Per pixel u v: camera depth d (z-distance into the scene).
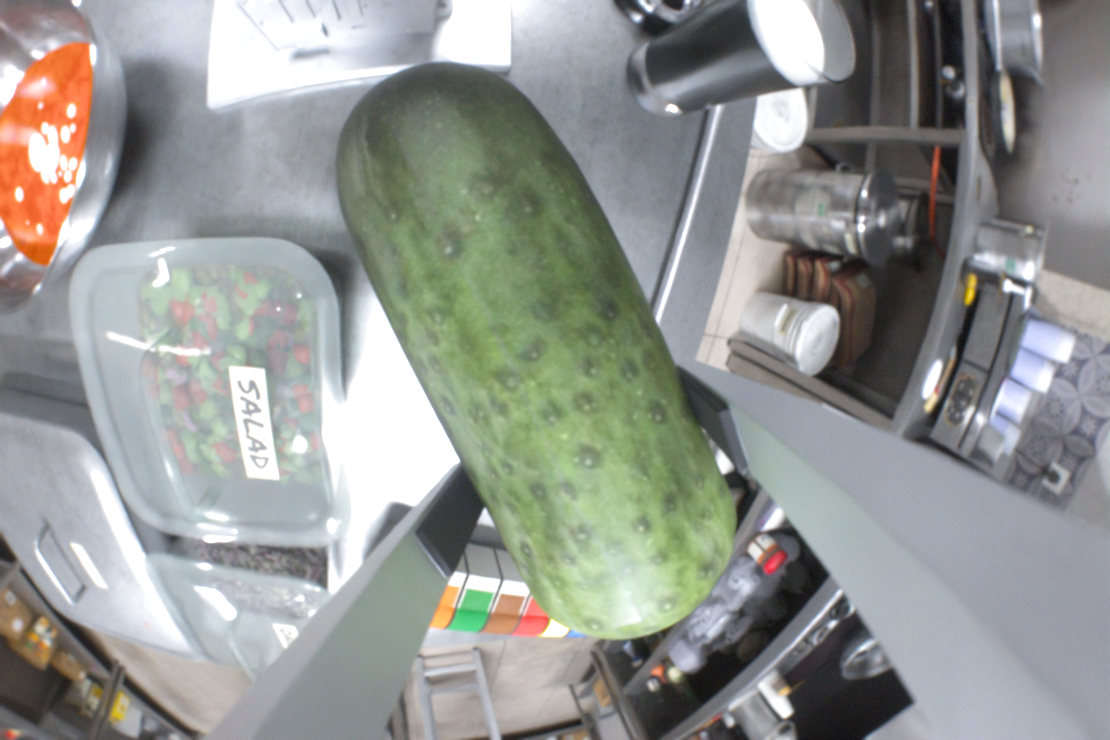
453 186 0.053
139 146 0.138
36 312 0.135
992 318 0.603
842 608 0.862
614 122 0.236
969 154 0.481
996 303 0.585
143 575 0.190
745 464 0.053
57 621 0.798
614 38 0.207
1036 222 0.510
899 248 0.940
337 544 0.312
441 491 0.078
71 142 0.093
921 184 0.960
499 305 0.055
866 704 0.909
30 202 0.090
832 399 1.015
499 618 0.321
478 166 0.053
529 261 0.055
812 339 1.193
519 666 2.188
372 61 0.169
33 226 0.098
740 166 0.276
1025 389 0.570
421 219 0.055
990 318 0.610
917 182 0.977
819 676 1.216
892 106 1.022
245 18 0.098
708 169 0.270
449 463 0.311
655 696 1.946
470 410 0.061
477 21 0.174
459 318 0.057
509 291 0.055
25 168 0.078
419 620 0.053
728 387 0.055
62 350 0.158
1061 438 0.459
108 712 0.872
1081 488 0.355
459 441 0.068
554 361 0.056
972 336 0.677
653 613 0.059
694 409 0.073
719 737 1.216
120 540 0.172
